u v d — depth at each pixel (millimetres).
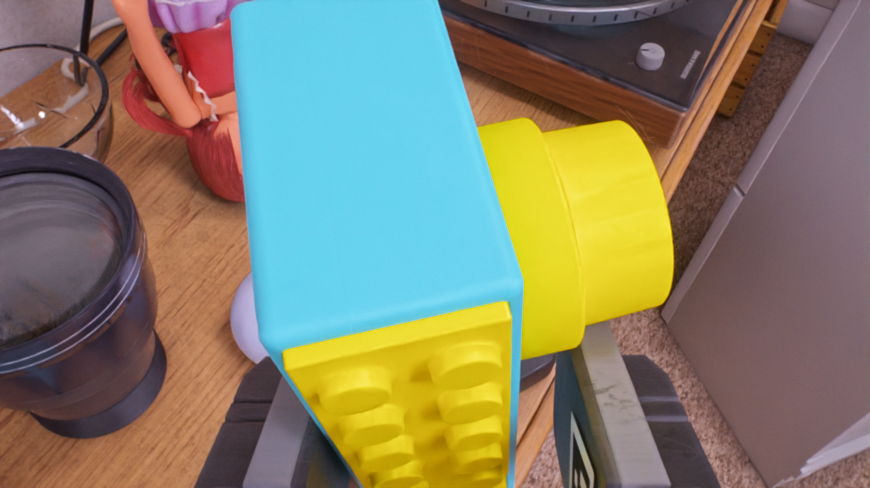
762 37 1527
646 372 103
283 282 66
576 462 95
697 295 1273
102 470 403
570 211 88
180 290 471
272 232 69
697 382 1332
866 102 844
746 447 1254
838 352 991
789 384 1104
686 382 1331
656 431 91
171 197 513
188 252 488
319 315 64
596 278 90
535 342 92
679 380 1333
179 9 364
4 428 414
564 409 107
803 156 957
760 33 1523
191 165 531
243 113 78
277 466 81
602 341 103
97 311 315
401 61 79
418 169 72
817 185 947
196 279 476
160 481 401
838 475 1245
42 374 324
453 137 73
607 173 90
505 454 101
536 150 89
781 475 1182
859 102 853
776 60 1854
